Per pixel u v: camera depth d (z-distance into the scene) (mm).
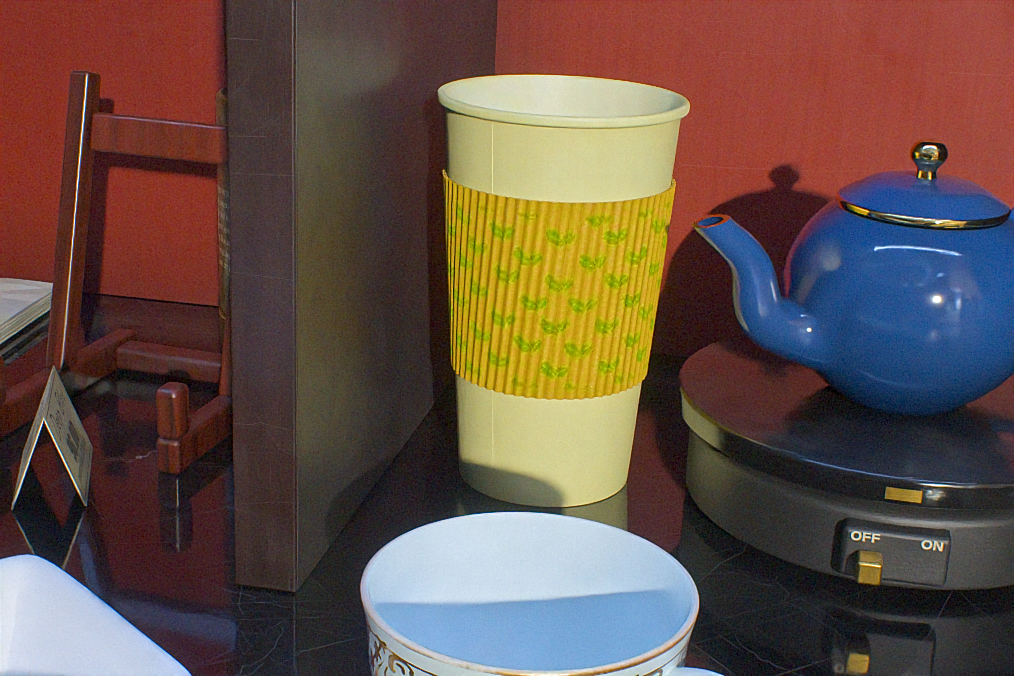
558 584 427
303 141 445
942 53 654
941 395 513
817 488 490
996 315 499
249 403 467
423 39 567
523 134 503
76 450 558
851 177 678
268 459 472
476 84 565
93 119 622
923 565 485
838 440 506
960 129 662
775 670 452
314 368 478
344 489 526
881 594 501
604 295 525
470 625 426
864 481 482
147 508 540
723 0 666
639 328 542
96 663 364
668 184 535
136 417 621
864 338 505
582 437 546
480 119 511
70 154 622
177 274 764
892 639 473
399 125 546
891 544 485
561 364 532
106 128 621
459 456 576
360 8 486
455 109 516
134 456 583
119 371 671
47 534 518
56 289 628
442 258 634
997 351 504
